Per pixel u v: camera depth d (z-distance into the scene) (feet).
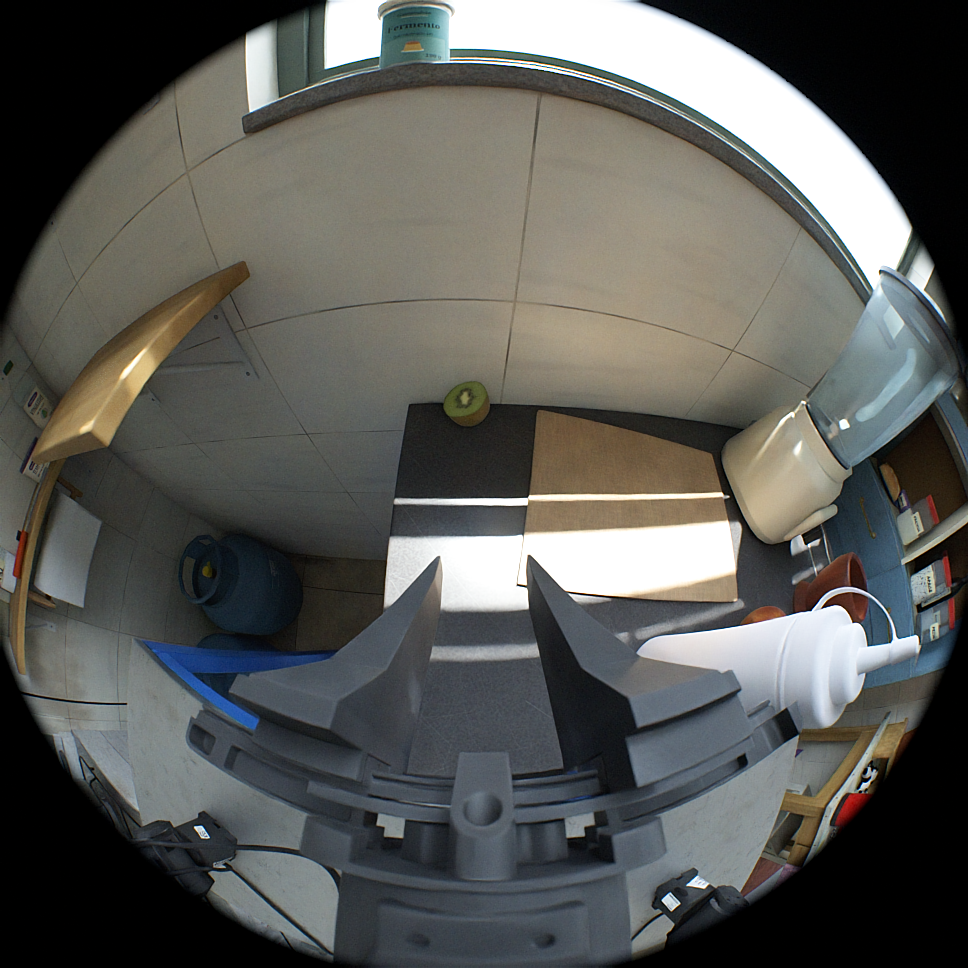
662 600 0.785
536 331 0.883
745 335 0.748
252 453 1.421
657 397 1.126
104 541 1.042
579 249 0.616
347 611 3.199
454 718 0.611
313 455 1.479
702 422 1.225
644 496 0.966
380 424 1.288
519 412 1.157
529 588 0.337
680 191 0.382
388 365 0.994
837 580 0.484
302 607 3.152
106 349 0.395
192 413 1.049
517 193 0.485
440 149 0.372
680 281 0.641
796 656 0.202
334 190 0.426
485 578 0.822
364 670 0.178
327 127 0.257
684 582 0.799
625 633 0.736
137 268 0.325
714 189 0.332
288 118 0.191
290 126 0.216
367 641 0.215
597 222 0.533
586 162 0.383
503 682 0.669
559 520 0.905
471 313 0.824
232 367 0.797
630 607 0.778
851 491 1.294
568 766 0.184
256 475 1.647
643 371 1.004
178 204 0.244
